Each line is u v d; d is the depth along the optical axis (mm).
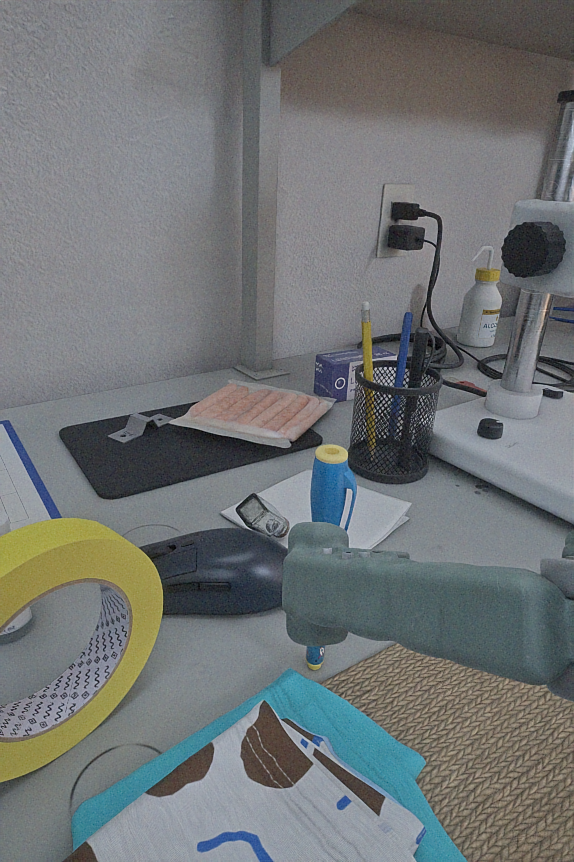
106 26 623
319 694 318
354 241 930
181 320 803
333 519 296
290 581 168
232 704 323
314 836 238
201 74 698
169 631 370
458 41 903
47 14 590
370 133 871
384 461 543
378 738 297
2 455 569
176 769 255
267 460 585
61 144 639
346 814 246
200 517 488
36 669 340
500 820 270
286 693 319
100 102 646
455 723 315
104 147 665
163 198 726
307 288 910
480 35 850
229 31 699
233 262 817
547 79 1051
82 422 649
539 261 512
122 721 311
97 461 560
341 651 361
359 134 860
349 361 718
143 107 674
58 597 394
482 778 288
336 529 176
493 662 105
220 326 843
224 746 267
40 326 697
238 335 867
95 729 306
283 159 803
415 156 938
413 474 551
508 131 1042
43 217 655
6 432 616
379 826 242
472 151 1008
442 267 1074
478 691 335
